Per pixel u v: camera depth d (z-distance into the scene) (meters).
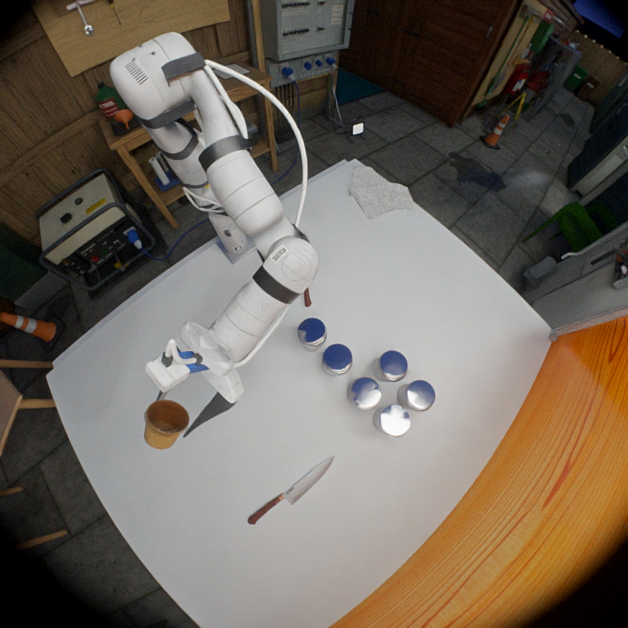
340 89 3.093
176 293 0.820
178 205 2.013
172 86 0.224
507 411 0.698
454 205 2.199
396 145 2.546
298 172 2.246
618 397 0.387
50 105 0.970
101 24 0.818
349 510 0.570
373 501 0.583
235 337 0.315
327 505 0.575
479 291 0.891
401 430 0.571
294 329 0.792
